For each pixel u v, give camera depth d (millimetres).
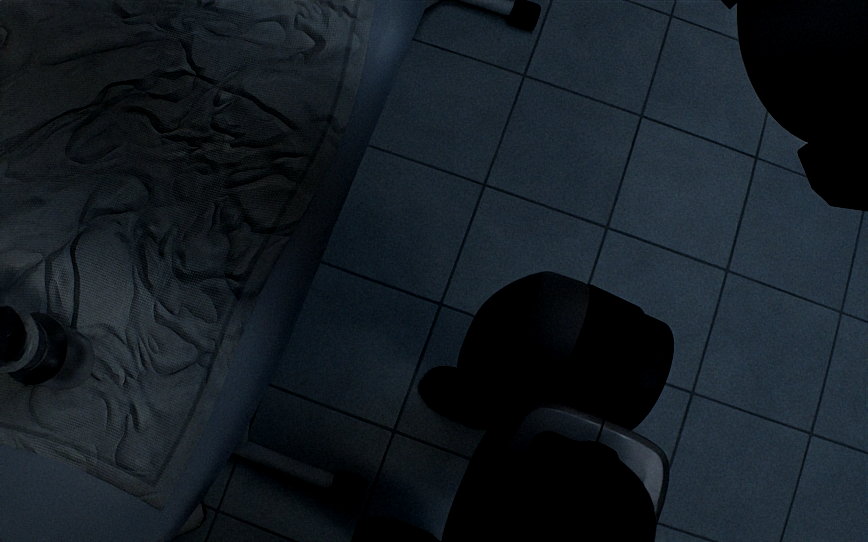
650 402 564
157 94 389
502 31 1394
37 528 342
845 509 1210
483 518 472
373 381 1255
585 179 1333
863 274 1299
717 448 1233
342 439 1234
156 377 357
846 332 1277
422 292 1287
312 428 1237
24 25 399
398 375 1257
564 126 1354
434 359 1263
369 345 1268
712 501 1214
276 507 1209
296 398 1248
